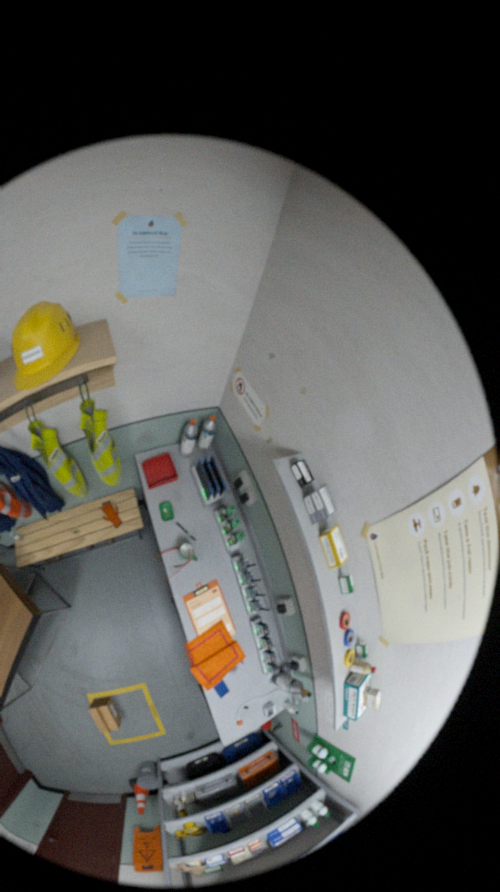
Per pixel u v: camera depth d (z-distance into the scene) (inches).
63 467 34.92
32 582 67.45
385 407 9.24
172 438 51.02
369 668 10.75
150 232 8.97
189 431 42.36
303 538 20.35
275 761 28.57
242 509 46.31
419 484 7.01
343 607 17.38
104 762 42.52
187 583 41.11
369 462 13.50
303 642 29.80
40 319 10.23
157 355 27.66
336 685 13.60
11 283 7.63
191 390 37.56
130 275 14.12
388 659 9.15
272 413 28.19
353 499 17.01
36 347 11.57
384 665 9.52
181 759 44.17
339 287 6.77
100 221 5.96
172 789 27.93
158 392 35.45
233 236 9.66
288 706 29.13
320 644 24.63
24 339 10.32
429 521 5.93
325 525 20.88
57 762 36.72
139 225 7.77
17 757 29.21
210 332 25.60
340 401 15.09
